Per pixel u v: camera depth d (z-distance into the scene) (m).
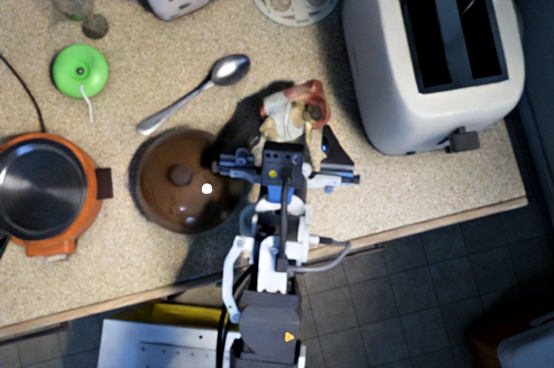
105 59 0.797
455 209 0.775
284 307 0.542
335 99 0.792
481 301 1.608
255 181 0.643
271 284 0.545
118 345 1.133
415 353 1.592
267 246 0.539
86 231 0.771
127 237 0.770
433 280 1.614
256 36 0.801
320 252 0.769
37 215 0.730
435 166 0.782
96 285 0.763
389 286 1.612
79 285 0.763
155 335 1.135
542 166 1.604
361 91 0.738
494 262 1.620
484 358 1.470
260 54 0.799
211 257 0.768
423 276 1.615
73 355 1.590
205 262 0.767
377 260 1.620
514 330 1.393
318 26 0.803
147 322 1.163
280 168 0.543
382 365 1.589
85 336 1.596
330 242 0.571
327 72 0.796
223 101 0.791
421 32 0.671
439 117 0.598
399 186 0.779
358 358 1.590
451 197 0.777
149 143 0.784
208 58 0.798
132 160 0.782
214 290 1.610
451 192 0.778
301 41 0.801
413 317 1.603
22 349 1.592
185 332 1.136
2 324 0.758
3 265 0.766
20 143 0.726
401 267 1.618
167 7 0.759
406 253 1.622
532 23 1.496
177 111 0.789
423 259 1.621
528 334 1.318
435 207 0.775
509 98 0.598
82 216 0.711
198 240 0.770
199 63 0.797
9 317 0.759
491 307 1.606
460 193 0.778
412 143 0.683
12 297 0.761
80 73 0.779
